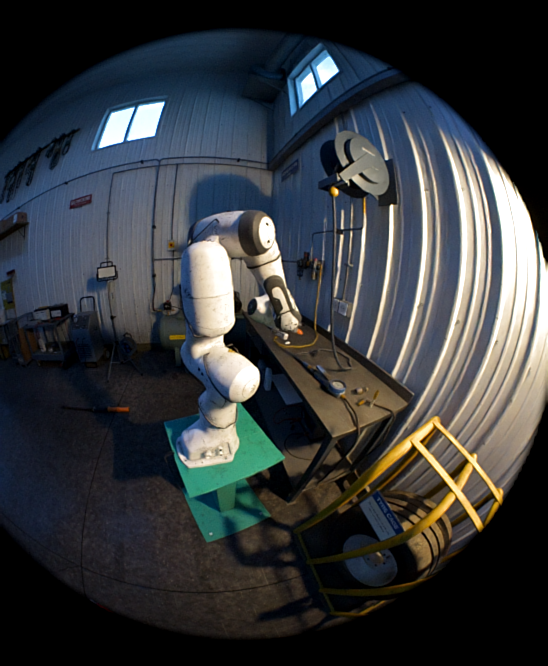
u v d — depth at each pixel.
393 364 0.839
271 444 0.612
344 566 0.329
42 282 1.974
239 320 2.509
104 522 0.572
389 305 0.858
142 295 2.557
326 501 0.905
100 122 1.033
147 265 2.401
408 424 0.680
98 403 1.648
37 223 1.526
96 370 2.204
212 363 0.423
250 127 1.761
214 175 2.064
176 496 0.941
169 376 2.300
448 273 0.466
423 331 0.644
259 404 1.635
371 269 0.959
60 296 2.182
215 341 0.477
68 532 0.331
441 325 0.540
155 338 2.851
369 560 0.264
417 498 0.325
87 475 0.868
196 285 0.343
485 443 0.188
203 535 0.686
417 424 0.622
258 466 0.525
